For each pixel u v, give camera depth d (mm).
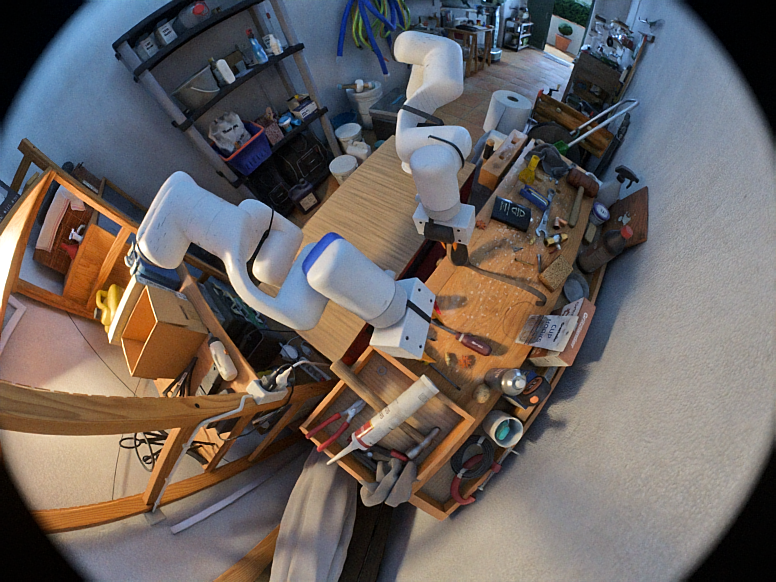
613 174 841
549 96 992
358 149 1689
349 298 290
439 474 514
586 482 214
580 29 2019
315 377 1193
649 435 158
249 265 1772
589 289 593
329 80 1553
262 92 1216
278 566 258
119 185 767
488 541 273
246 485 621
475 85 2231
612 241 444
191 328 570
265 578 251
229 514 438
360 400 545
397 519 669
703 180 155
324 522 426
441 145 339
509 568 170
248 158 1147
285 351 1143
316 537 367
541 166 706
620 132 788
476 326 580
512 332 561
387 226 868
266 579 248
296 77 1314
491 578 171
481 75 2332
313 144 1593
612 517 114
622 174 487
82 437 187
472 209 439
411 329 354
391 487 427
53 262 297
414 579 280
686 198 229
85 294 464
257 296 284
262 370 1139
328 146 2082
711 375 91
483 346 534
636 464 146
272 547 396
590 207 631
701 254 170
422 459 491
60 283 359
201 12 298
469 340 546
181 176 309
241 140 1162
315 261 289
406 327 346
